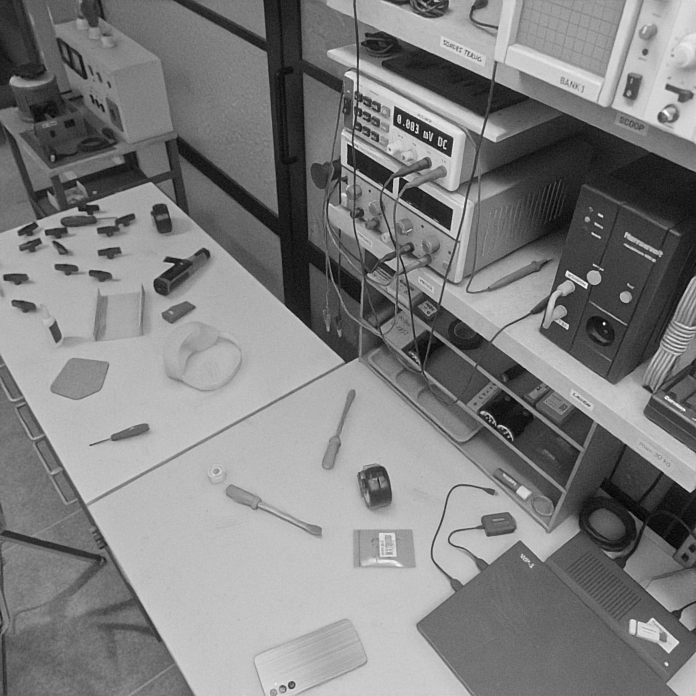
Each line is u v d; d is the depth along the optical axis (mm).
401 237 953
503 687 1001
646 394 777
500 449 1325
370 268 1352
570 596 1089
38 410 1411
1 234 1870
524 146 872
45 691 1682
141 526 1217
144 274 1748
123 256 1803
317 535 1209
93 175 2593
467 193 760
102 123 2198
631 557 1186
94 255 1805
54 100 2186
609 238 699
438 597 1128
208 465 1316
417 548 1193
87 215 1944
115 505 1248
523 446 1189
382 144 882
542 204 929
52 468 2170
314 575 1154
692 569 1161
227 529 1215
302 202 1855
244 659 1051
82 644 1767
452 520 1235
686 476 700
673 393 731
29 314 1629
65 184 2543
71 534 2000
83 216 1890
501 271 941
